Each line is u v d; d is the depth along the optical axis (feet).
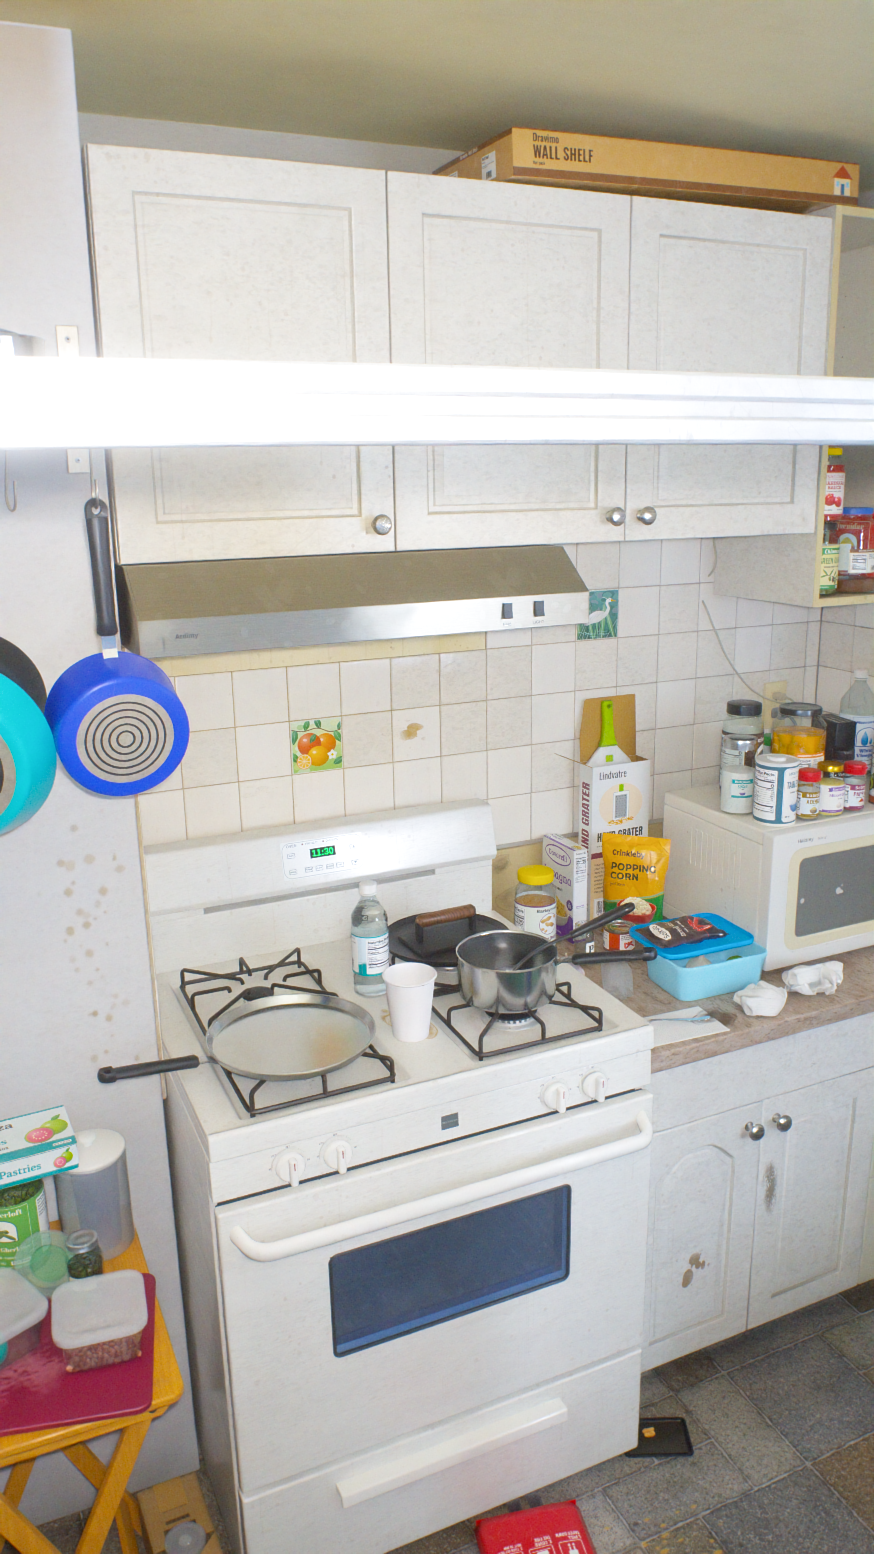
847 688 8.707
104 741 4.608
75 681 4.586
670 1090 6.660
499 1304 6.085
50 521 5.265
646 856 7.885
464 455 6.180
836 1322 7.970
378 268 5.746
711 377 1.599
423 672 7.541
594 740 8.166
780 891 7.232
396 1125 5.599
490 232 5.958
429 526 6.189
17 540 5.224
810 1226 7.494
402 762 7.630
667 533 6.844
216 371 1.321
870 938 7.687
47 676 5.420
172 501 5.592
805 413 1.707
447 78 5.584
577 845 7.914
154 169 5.203
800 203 6.758
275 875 7.042
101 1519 4.943
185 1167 5.916
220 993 6.717
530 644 7.835
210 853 6.883
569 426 1.525
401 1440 6.049
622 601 8.069
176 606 5.400
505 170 5.909
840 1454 6.867
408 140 6.617
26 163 4.880
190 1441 6.776
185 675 6.887
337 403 1.411
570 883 7.891
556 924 8.141
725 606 8.459
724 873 7.613
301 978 6.903
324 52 5.204
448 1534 6.399
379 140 6.606
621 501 6.659
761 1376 7.502
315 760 7.362
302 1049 5.709
